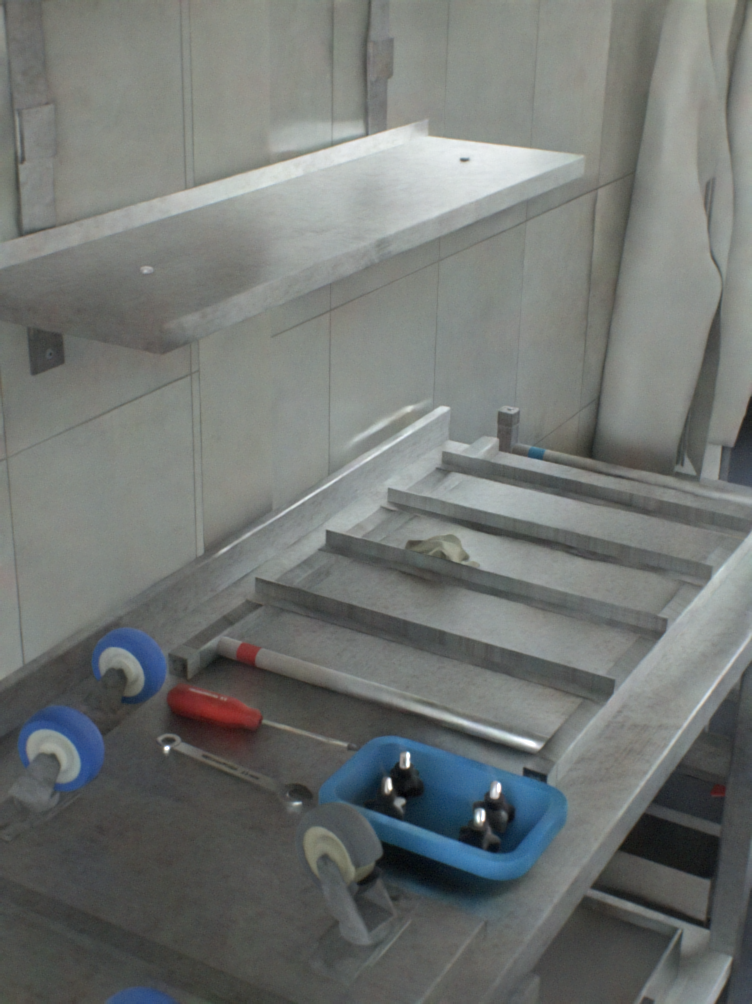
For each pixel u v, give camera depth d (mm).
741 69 2975
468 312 2231
